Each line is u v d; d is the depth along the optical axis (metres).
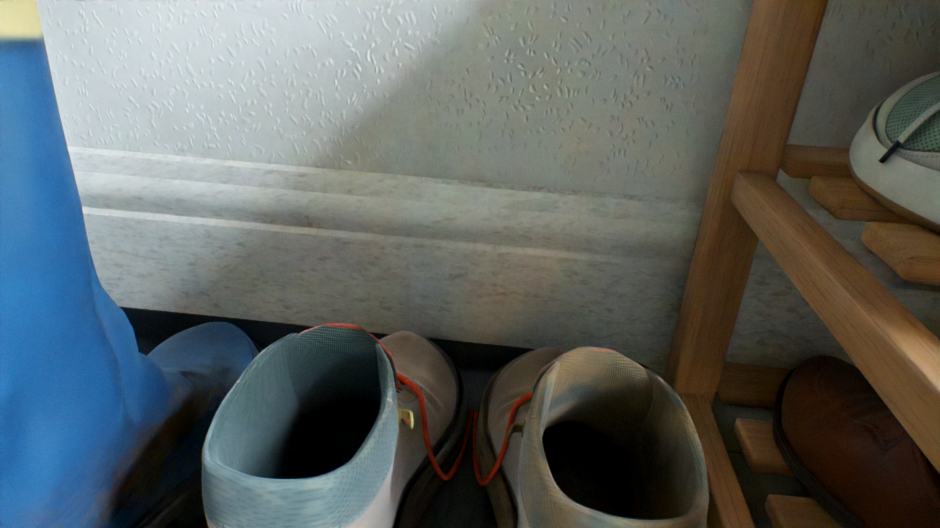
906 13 0.447
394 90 0.507
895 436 0.349
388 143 0.527
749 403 0.485
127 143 0.552
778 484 0.476
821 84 0.473
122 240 0.570
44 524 0.294
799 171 0.404
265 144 0.539
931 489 0.313
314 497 0.241
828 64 0.466
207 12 0.496
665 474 0.303
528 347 0.574
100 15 0.506
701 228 0.465
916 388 0.220
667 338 0.555
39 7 0.508
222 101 0.526
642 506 0.341
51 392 0.288
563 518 0.239
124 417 0.353
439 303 0.564
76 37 0.516
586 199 0.521
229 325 0.522
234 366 0.479
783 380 0.475
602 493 0.413
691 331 0.477
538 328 0.565
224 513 0.246
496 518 0.418
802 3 0.374
